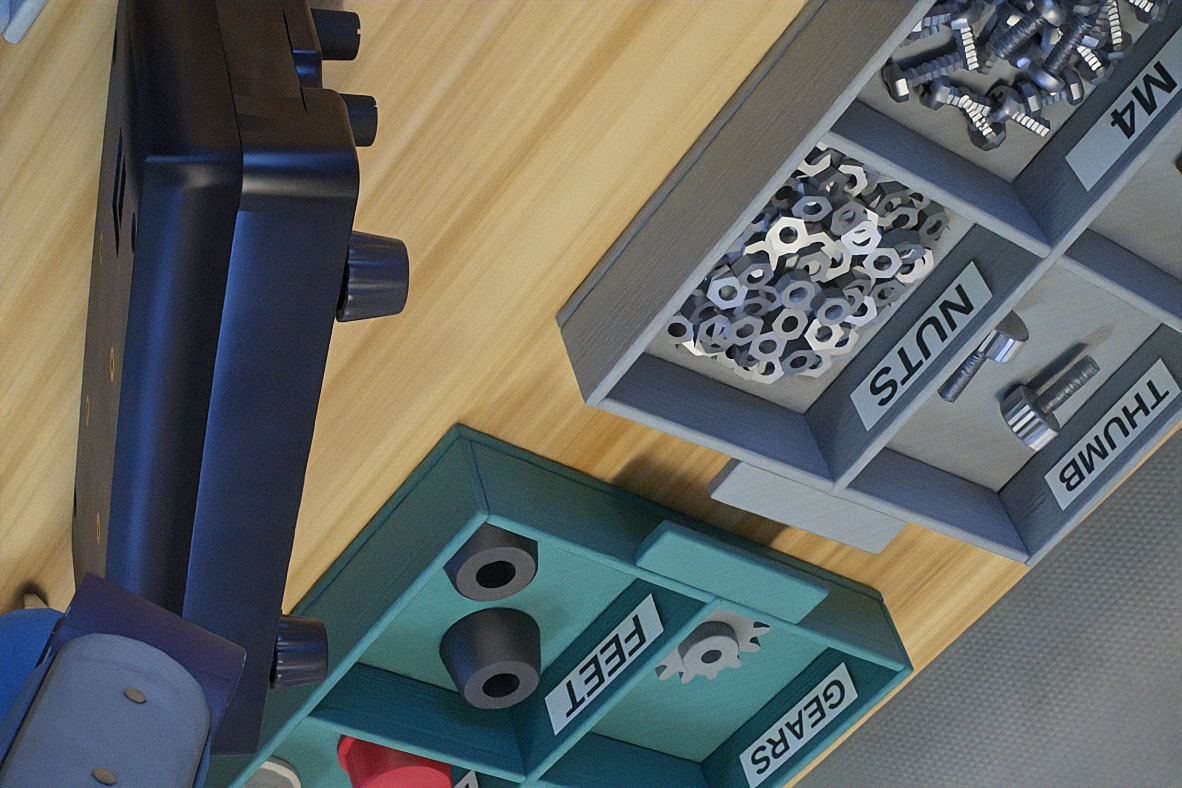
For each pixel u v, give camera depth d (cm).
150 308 28.0
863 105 35.9
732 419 39.4
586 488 41.4
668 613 42.8
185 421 29.8
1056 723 50.1
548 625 44.5
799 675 48.3
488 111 34.6
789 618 43.1
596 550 39.9
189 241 27.4
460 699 45.2
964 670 53.3
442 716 44.3
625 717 47.8
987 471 44.6
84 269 34.7
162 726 16.3
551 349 39.1
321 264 28.3
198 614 32.9
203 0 29.7
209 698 17.6
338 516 40.9
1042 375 42.8
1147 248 40.8
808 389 41.2
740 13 34.4
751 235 36.8
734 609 42.3
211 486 30.9
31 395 36.4
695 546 40.5
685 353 39.0
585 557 39.8
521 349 38.9
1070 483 43.4
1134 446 42.2
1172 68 35.5
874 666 46.4
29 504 38.4
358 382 38.4
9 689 20.8
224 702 17.7
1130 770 47.7
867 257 37.6
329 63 33.0
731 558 41.1
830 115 33.2
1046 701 50.6
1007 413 42.2
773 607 42.6
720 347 38.5
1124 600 49.6
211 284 28.0
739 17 34.5
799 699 48.0
